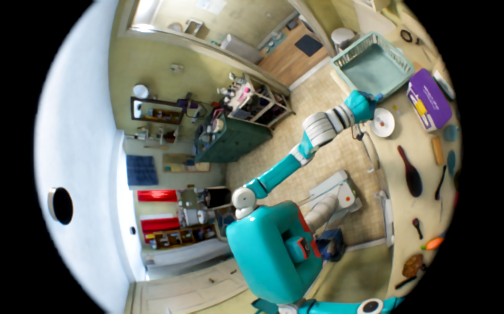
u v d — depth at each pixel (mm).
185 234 2889
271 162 1921
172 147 2060
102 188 757
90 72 308
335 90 1205
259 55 2016
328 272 685
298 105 1604
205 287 827
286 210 484
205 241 2719
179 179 2192
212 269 1269
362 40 258
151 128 1583
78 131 345
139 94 922
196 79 1157
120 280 379
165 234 2393
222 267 1322
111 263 414
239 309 496
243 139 1742
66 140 215
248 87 1221
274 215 434
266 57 2068
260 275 321
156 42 632
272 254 325
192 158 2325
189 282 905
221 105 1483
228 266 1345
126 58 597
